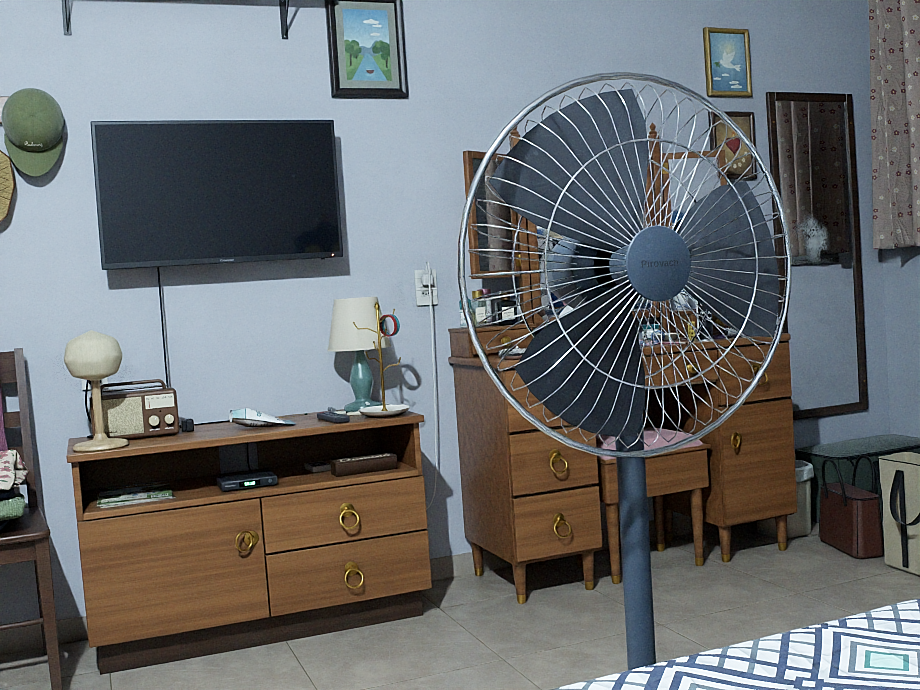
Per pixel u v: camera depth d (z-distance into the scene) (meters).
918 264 3.859
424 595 3.165
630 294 1.108
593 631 2.725
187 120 2.907
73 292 2.900
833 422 3.957
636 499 1.090
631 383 1.072
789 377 3.314
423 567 2.910
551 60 3.459
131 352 2.965
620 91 1.029
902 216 3.764
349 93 3.172
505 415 2.952
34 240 2.858
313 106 3.153
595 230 1.048
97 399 2.626
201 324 3.039
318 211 3.056
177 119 2.999
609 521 3.130
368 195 3.226
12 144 2.782
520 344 3.219
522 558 2.962
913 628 0.831
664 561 3.357
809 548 3.380
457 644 2.698
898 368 4.001
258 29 3.083
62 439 2.897
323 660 2.642
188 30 3.005
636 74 1.049
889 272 4.005
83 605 2.927
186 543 2.658
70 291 2.897
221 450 3.070
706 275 1.042
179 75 2.998
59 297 2.886
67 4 2.871
